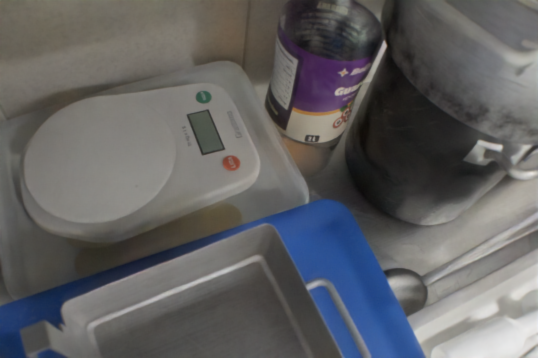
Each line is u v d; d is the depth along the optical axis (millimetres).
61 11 401
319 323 290
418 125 392
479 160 379
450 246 514
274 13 507
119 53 478
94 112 400
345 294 348
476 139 363
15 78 450
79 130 391
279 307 339
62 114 398
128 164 377
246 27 513
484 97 303
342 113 438
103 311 320
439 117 367
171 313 333
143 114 401
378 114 442
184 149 399
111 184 368
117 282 288
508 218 535
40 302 330
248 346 325
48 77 468
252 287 345
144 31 463
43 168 372
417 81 341
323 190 538
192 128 409
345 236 367
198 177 387
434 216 496
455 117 335
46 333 220
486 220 532
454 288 491
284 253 308
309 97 409
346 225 369
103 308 315
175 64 527
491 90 295
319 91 397
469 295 408
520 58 233
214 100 425
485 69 286
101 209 357
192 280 342
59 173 371
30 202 370
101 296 296
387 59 407
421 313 399
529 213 541
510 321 423
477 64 287
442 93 327
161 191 379
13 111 490
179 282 335
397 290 485
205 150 398
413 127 399
